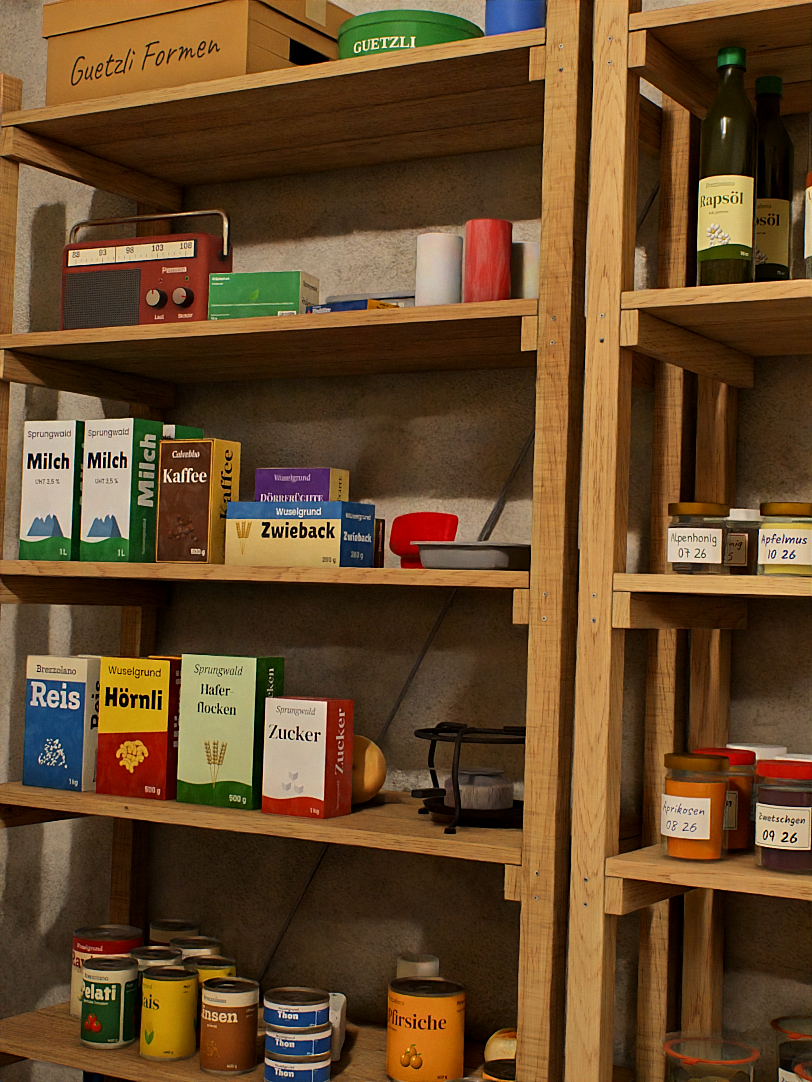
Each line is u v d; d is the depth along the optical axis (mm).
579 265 2001
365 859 2558
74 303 2493
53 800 2343
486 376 2495
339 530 2175
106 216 2886
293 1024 2161
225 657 2276
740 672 2279
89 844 2831
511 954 2431
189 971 2340
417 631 2537
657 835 2269
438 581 2051
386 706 2554
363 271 2610
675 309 1938
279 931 2638
